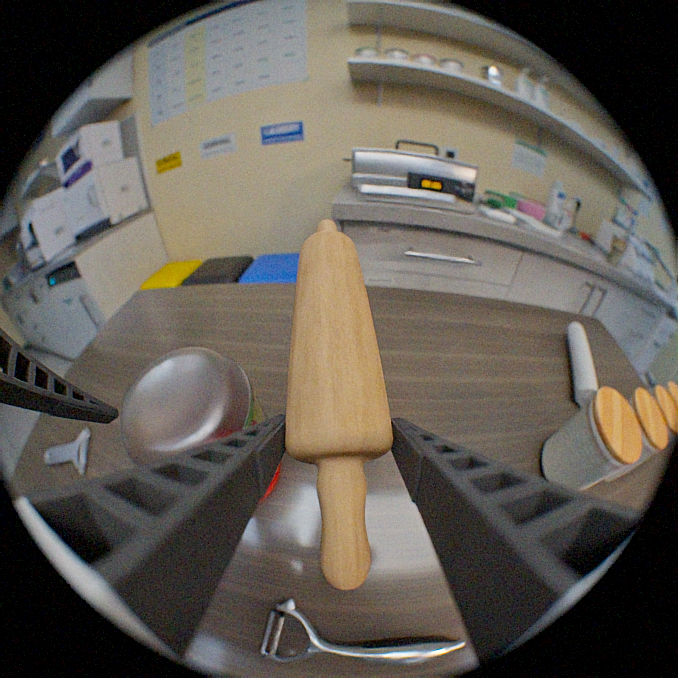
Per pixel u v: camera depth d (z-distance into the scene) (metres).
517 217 0.461
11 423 0.633
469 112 0.553
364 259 0.566
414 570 0.131
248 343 0.348
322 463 0.075
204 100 0.579
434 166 0.502
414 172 0.505
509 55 0.253
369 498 0.189
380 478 0.204
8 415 0.666
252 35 0.357
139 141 0.651
